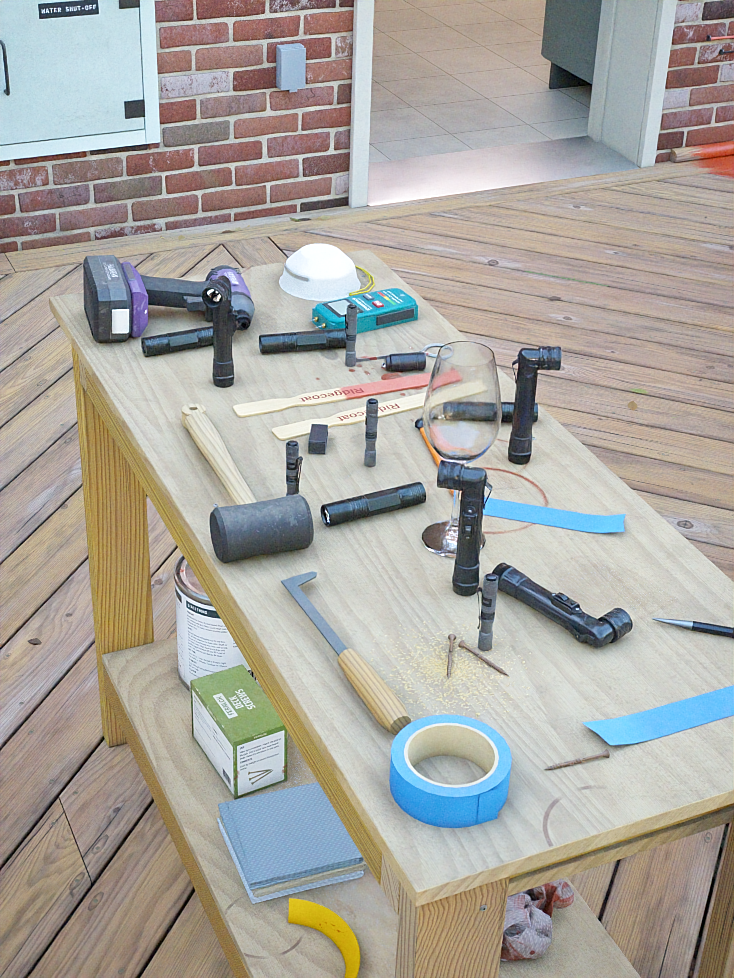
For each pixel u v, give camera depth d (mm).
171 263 4197
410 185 4747
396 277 2229
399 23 6362
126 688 2340
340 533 1650
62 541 3027
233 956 1957
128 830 2360
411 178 4800
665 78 4819
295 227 4444
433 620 1522
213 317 1879
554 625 1521
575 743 1371
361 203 4587
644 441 3439
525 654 1479
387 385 1936
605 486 1749
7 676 2665
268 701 2157
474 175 4840
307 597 1548
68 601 2858
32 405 3494
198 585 2260
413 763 1337
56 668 2688
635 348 3837
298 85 4294
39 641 2749
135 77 4113
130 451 1939
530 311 4004
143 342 1990
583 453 1812
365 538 1643
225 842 2070
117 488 2264
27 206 4188
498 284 4144
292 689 1424
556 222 4540
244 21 4181
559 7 5483
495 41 6174
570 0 5407
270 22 4213
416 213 4566
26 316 3889
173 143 4273
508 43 6155
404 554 1619
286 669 1449
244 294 2041
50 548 3005
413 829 1274
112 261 2057
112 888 2256
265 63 4272
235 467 1706
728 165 5006
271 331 2065
